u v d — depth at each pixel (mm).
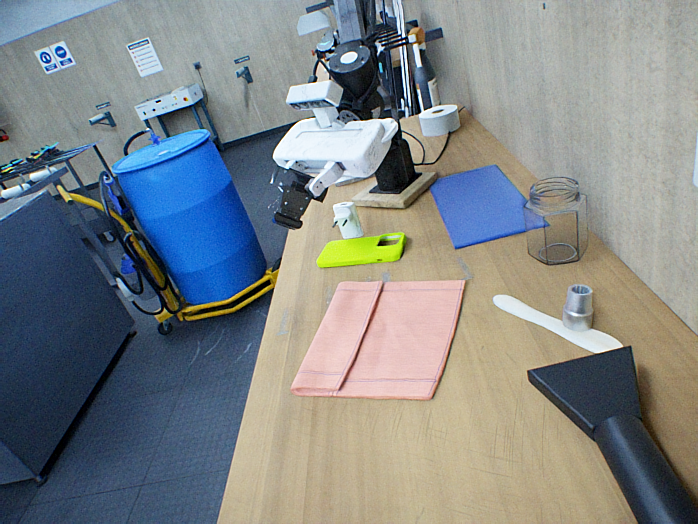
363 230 865
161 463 1729
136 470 1732
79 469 1819
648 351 455
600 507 346
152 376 2224
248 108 5966
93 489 1709
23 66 5639
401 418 472
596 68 526
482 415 447
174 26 5457
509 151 996
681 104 393
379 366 538
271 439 496
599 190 602
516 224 724
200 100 5798
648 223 499
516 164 927
